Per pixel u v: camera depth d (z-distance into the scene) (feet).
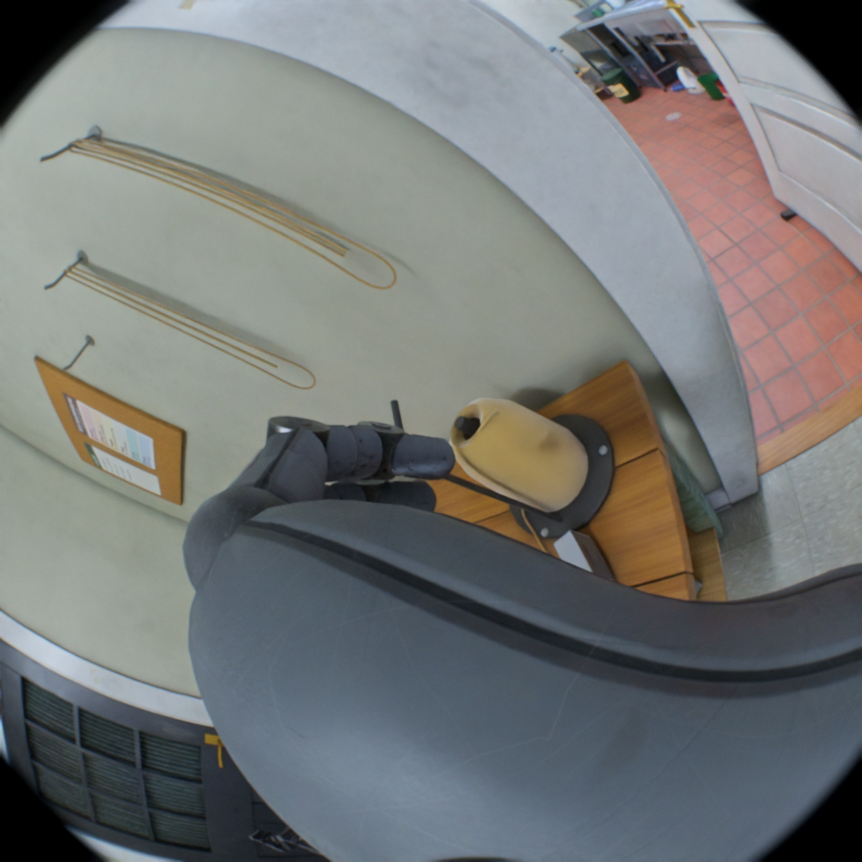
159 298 1.029
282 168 0.696
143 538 3.358
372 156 0.694
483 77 0.455
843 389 1.563
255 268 0.984
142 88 0.308
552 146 0.593
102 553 2.845
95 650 2.185
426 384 1.487
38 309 0.869
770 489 2.179
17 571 1.699
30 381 1.348
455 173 0.738
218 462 2.232
